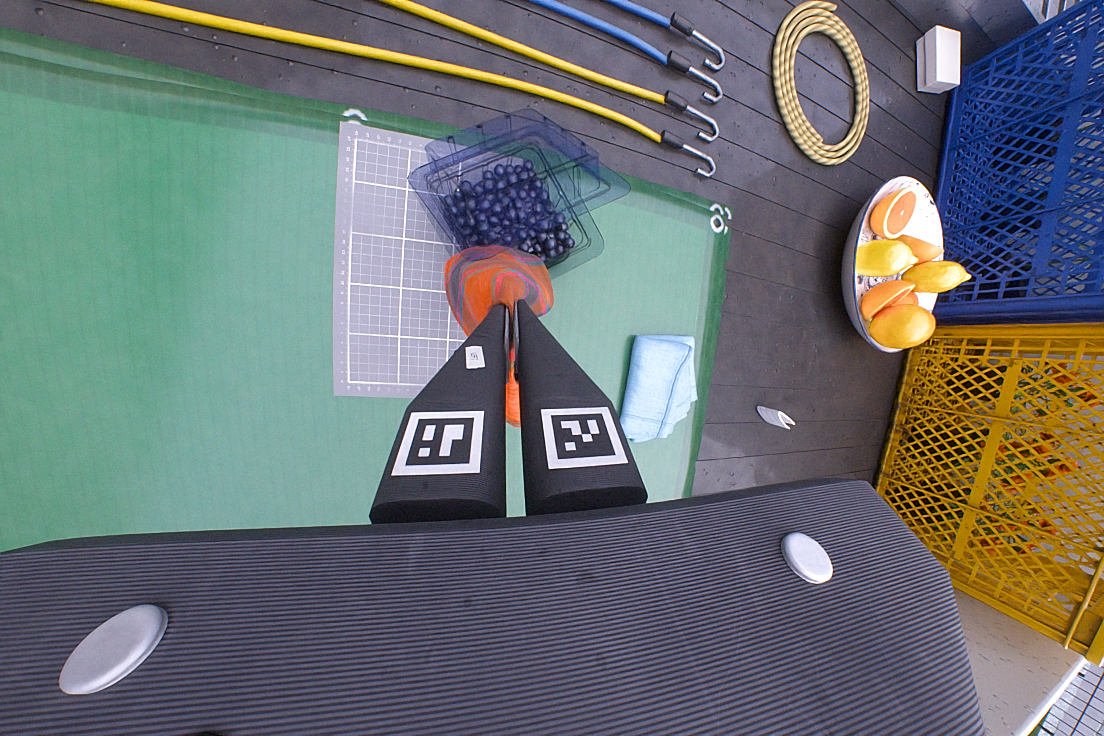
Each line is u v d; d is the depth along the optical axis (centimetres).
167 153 21.0
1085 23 34.8
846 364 49.9
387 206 26.3
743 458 45.2
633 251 34.4
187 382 23.9
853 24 39.4
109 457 22.8
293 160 23.7
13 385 20.2
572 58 29.1
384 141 25.3
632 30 30.4
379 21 23.9
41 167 18.9
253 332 24.9
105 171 20.1
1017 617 39.4
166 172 21.2
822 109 40.0
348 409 28.3
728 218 37.8
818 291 44.8
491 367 7.0
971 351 63.5
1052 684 34.4
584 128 30.6
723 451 43.8
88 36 18.6
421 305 28.7
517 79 28.0
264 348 25.4
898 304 43.2
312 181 24.4
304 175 24.2
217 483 25.7
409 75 25.3
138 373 22.7
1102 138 34.0
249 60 21.7
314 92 23.4
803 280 43.6
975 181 54.0
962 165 47.2
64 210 19.7
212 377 24.4
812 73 38.5
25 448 20.9
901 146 46.5
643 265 35.1
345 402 28.2
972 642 40.7
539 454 5.1
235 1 20.8
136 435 23.2
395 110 25.5
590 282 33.5
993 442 43.3
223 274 23.5
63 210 19.6
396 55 24.1
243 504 26.6
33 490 21.4
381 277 27.2
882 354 53.3
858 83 40.5
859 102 41.1
